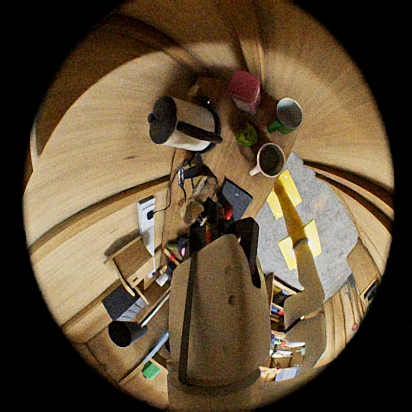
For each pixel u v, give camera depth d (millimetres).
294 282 1191
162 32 98
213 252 83
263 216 1249
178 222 635
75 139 109
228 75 321
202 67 310
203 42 153
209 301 55
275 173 260
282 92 235
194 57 245
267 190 353
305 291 197
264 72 184
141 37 78
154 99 290
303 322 132
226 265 66
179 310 66
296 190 958
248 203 390
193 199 147
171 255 768
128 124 261
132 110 245
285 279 1272
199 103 375
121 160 304
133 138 308
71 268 135
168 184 586
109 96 147
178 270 107
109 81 117
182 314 61
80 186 174
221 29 91
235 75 195
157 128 230
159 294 1075
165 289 1165
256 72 184
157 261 1017
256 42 82
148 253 484
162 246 854
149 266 491
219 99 336
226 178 418
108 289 394
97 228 284
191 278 78
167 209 655
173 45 160
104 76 93
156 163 480
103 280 353
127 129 268
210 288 62
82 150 146
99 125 168
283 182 1019
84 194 197
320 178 680
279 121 206
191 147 342
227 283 57
